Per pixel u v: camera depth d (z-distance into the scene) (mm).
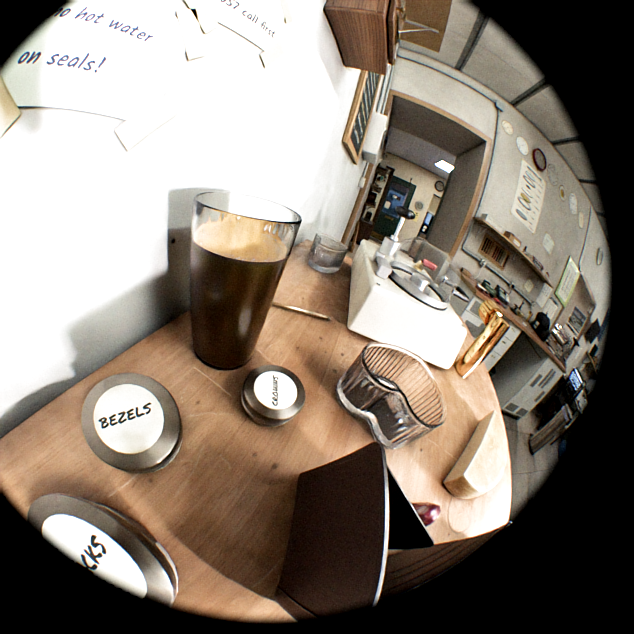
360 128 599
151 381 111
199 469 89
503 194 877
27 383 61
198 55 81
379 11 75
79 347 109
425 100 952
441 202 1921
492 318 176
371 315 224
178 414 99
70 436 65
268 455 109
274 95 174
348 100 381
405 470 97
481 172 942
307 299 294
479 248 1180
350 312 258
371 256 310
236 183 207
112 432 71
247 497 79
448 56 495
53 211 66
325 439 125
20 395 52
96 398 83
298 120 245
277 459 107
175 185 141
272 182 273
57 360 89
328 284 351
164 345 166
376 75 493
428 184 4514
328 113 320
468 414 142
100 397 85
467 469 63
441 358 203
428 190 4582
